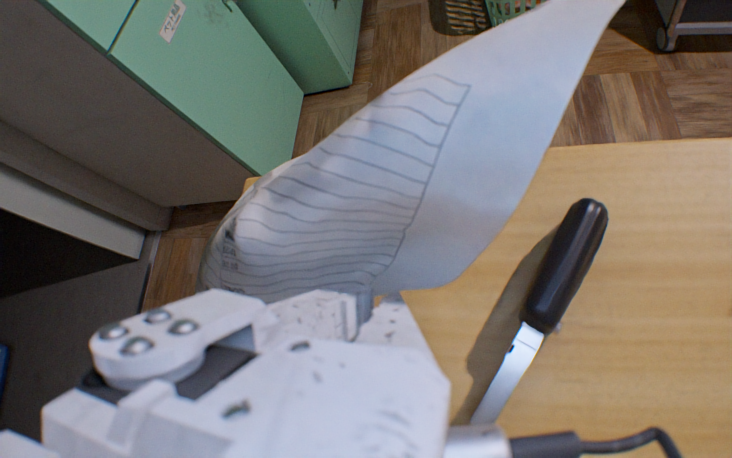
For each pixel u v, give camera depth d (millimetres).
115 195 1139
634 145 173
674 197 158
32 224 1828
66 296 1463
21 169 897
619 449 58
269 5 948
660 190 161
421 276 131
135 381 57
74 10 499
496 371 161
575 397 146
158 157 940
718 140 157
